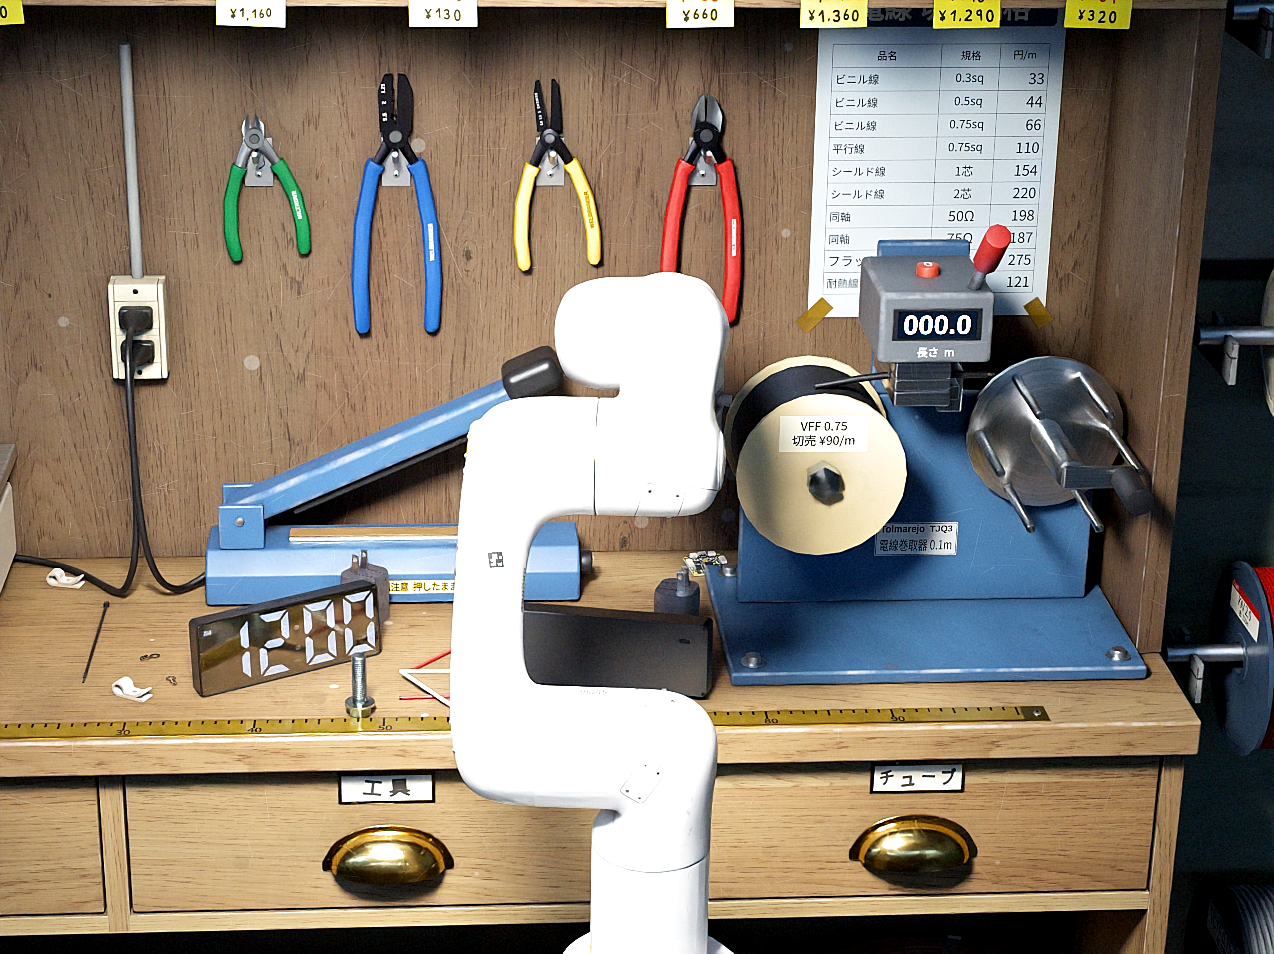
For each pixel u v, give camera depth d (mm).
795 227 2232
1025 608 2202
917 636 2145
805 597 2203
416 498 2298
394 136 2156
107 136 2159
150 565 2180
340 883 2056
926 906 2102
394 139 2157
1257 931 2313
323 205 2194
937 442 2159
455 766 2002
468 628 1701
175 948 2448
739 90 2184
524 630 2062
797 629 2154
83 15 2121
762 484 2046
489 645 1695
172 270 2205
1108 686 2092
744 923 2484
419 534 2228
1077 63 2197
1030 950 2505
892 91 2192
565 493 1737
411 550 2210
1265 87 2224
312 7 2132
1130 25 2144
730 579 2248
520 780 1682
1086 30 2187
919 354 2016
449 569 2207
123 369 2206
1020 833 2085
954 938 2408
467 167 2191
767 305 2256
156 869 2039
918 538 2190
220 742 1980
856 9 1927
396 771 2022
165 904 2051
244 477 2279
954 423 2154
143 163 2169
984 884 2100
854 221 2232
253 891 2053
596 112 2182
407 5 1904
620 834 1704
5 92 2139
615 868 1711
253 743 1982
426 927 2459
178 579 2257
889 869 2060
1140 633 2142
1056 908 2112
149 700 2038
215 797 2020
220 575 2192
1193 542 2378
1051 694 2077
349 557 2205
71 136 2157
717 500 2320
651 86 2177
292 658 2078
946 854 2061
